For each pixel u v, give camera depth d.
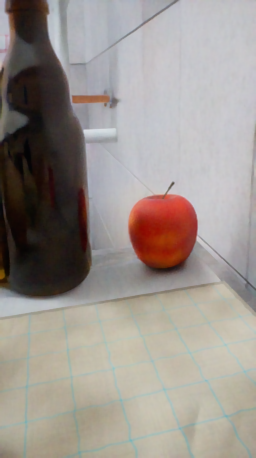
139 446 0.177
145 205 0.335
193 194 0.495
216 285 0.318
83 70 1.625
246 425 0.186
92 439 0.181
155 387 0.212
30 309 0.293
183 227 0.332
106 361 0.233
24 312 0.289
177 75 0.520
